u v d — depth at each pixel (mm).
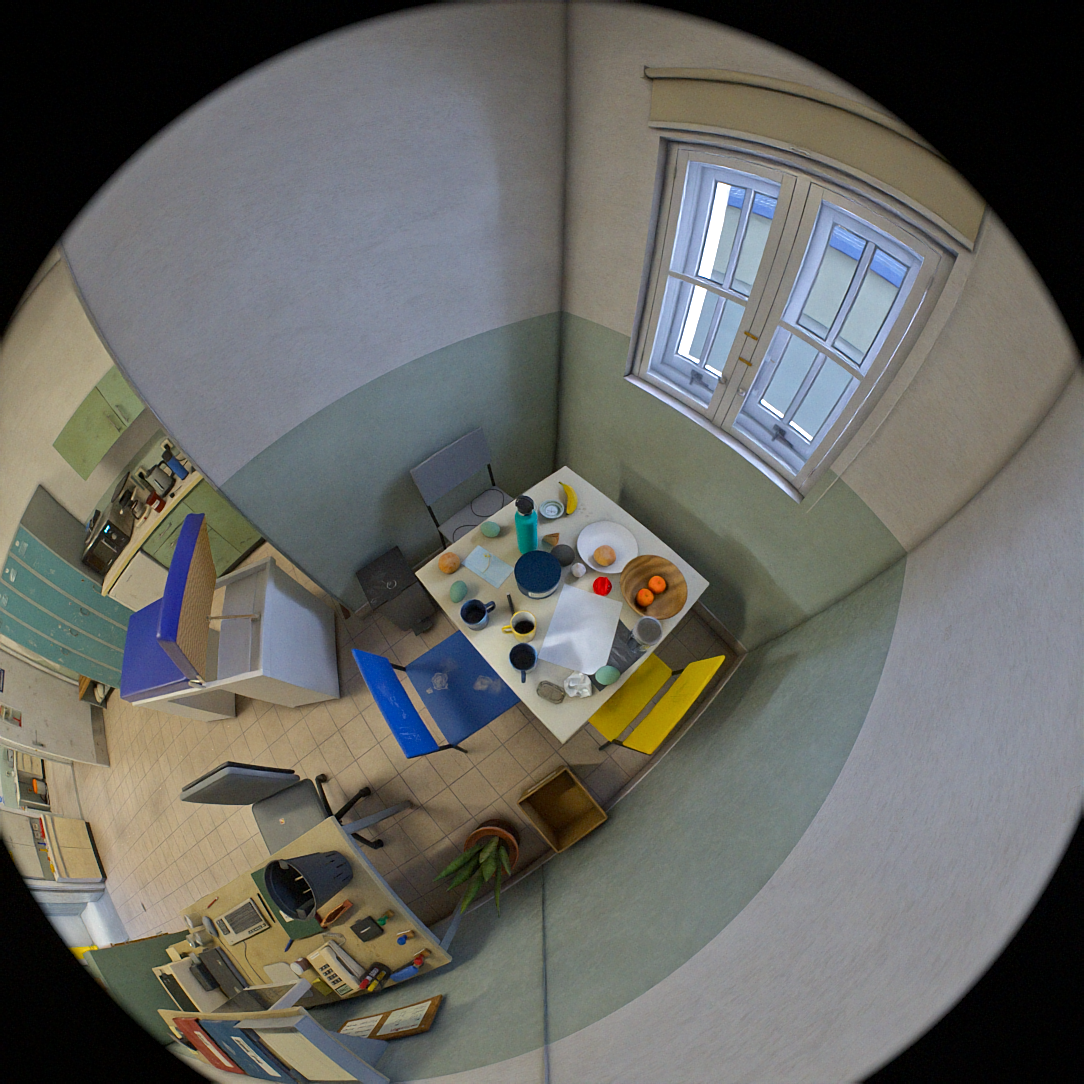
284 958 466
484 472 1756
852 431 663
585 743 1590
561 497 1329
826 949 129
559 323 1260
